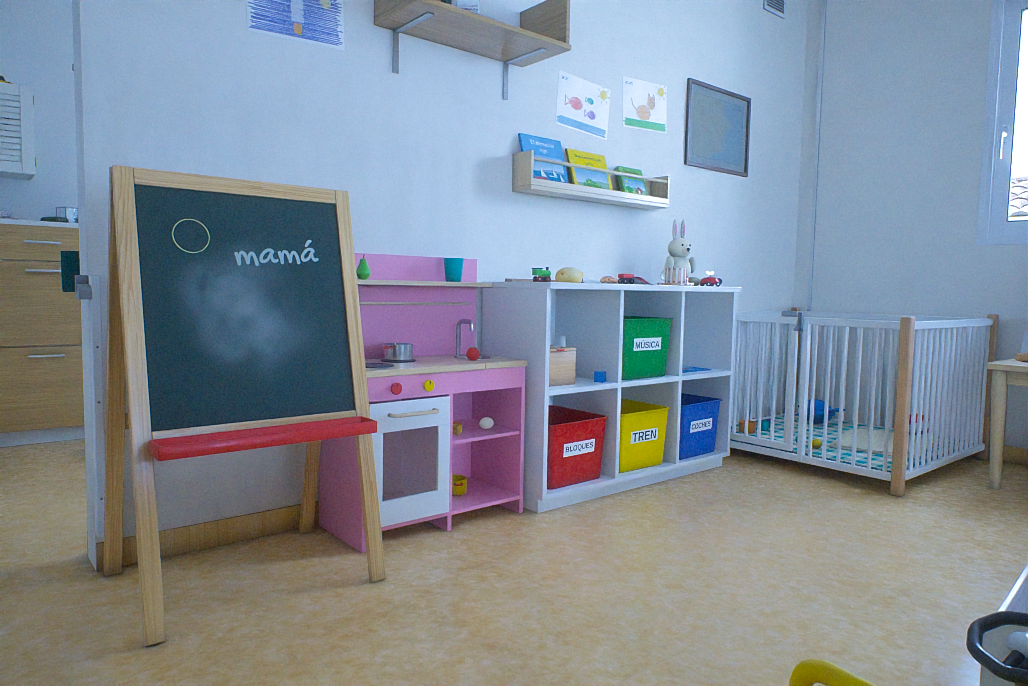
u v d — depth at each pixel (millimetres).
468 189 2492
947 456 2940
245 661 1397
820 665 730
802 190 3930
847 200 3739
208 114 1917
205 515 1987
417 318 2364
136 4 1788
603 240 2956
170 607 1623
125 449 1844
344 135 2176
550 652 1454
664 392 2813
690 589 1774
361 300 2226
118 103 1778
